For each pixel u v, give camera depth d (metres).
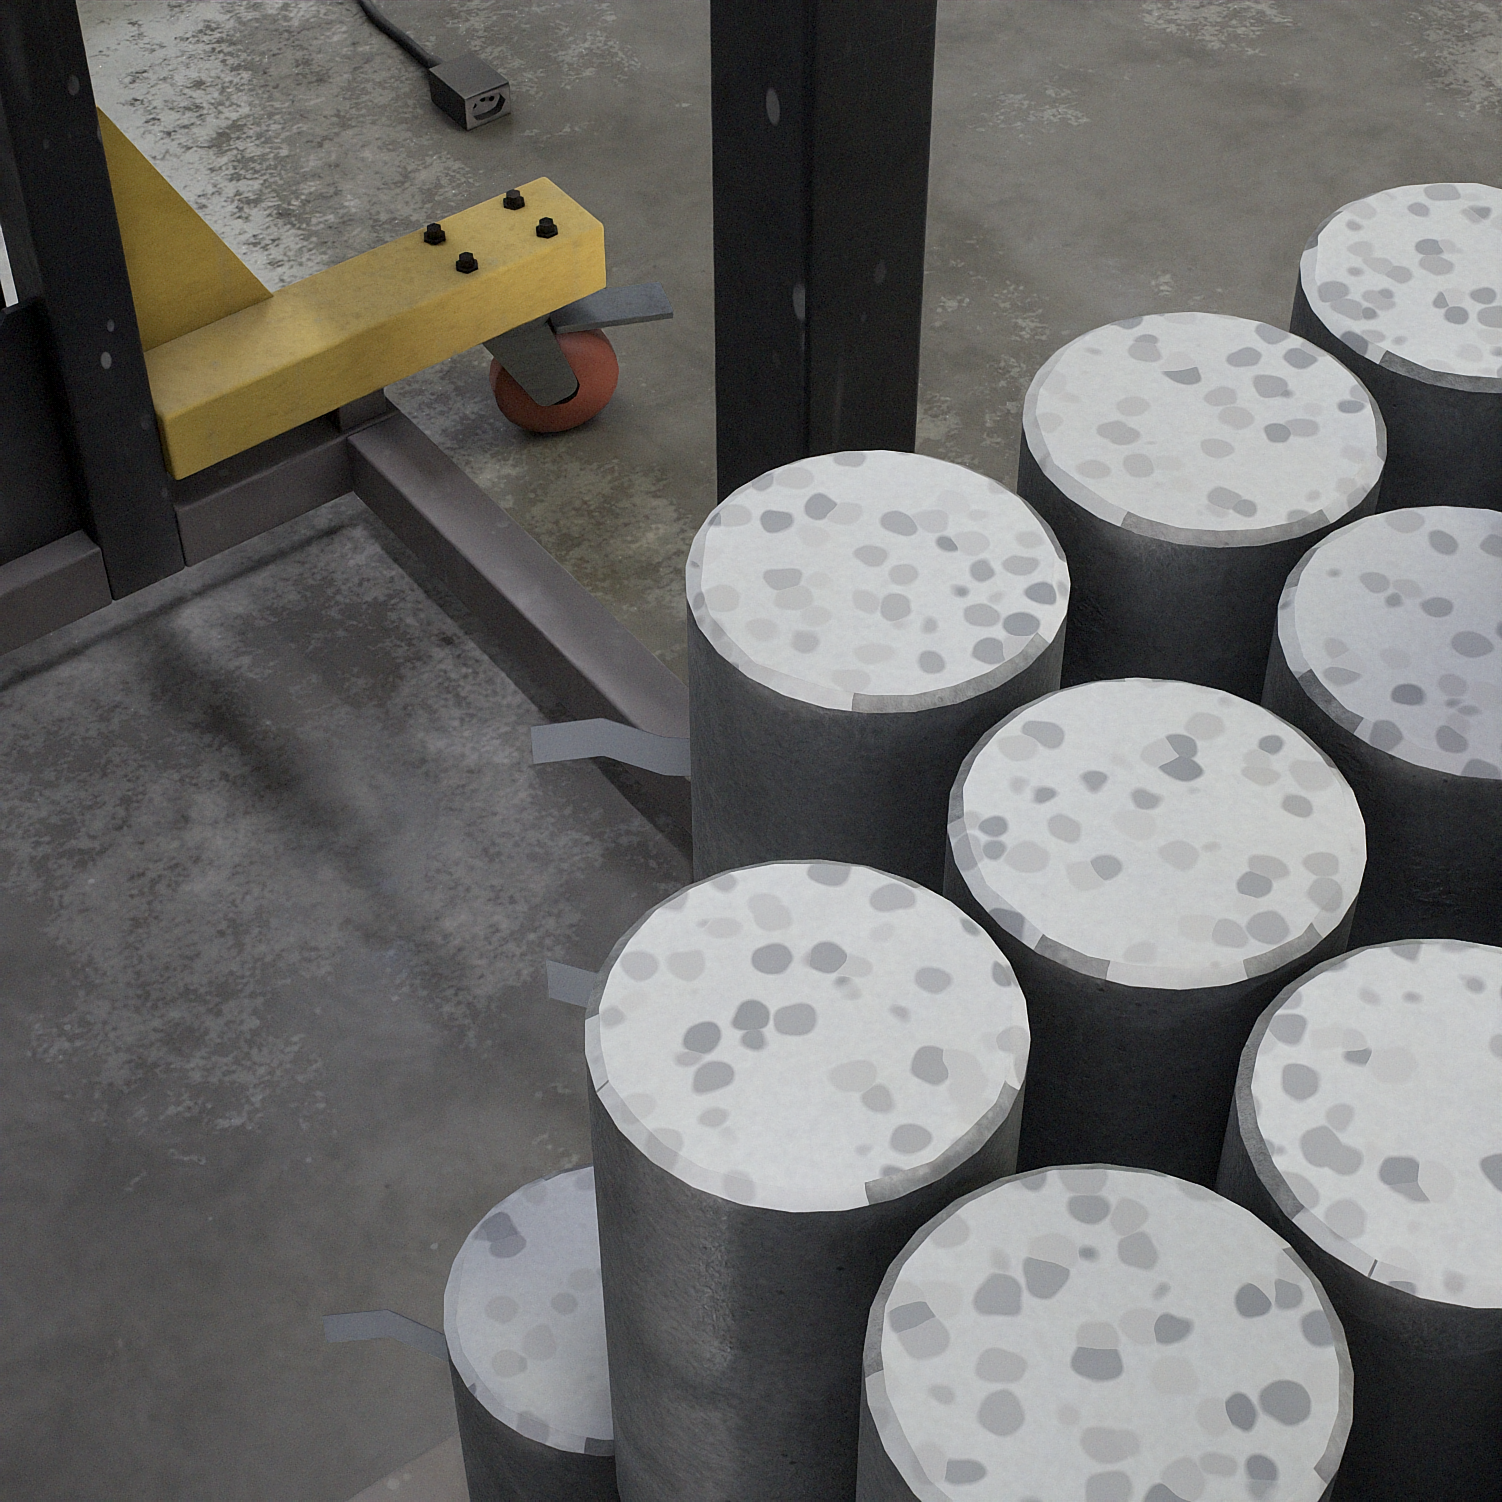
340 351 2.032
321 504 2.126
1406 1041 0.636
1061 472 0.769
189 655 2.083
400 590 2.128
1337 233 0.842
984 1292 0.591
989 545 0.749
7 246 1.878
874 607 0.732
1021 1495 0.559
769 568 0.743
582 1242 0.837
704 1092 0.627
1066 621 0.751
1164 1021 0.659
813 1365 0.653
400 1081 1.816
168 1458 1.630
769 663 0.718
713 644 0.727
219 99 2.574
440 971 1.880
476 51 2.626
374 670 2.070
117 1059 1.830
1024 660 0.721
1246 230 2.435
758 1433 0.677
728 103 1.043
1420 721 0.705
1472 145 2.522
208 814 1.976
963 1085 0.628
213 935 1.899
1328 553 0.746
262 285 2.047
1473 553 0.746
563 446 2.241
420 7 2.678
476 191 2.475
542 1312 0.820
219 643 2.092
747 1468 0.690
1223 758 0.696
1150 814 0.683
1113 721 0.705
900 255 1.081
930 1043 0.636
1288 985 0.650
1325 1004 0.643
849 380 1.107
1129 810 0.684
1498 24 2.661
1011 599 0.734
